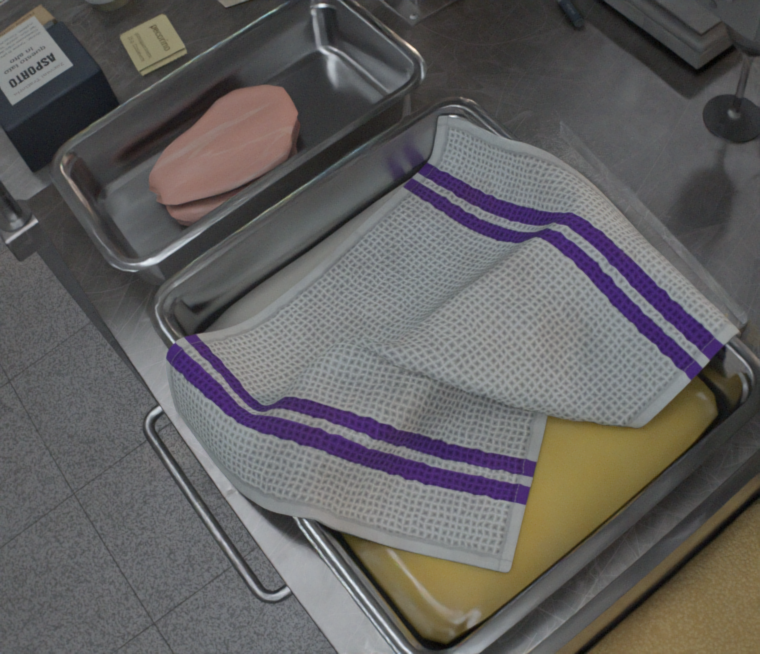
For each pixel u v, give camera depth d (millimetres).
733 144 806
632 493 654
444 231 776
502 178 763
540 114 845
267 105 832
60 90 915
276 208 747
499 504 660
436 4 922
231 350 718
